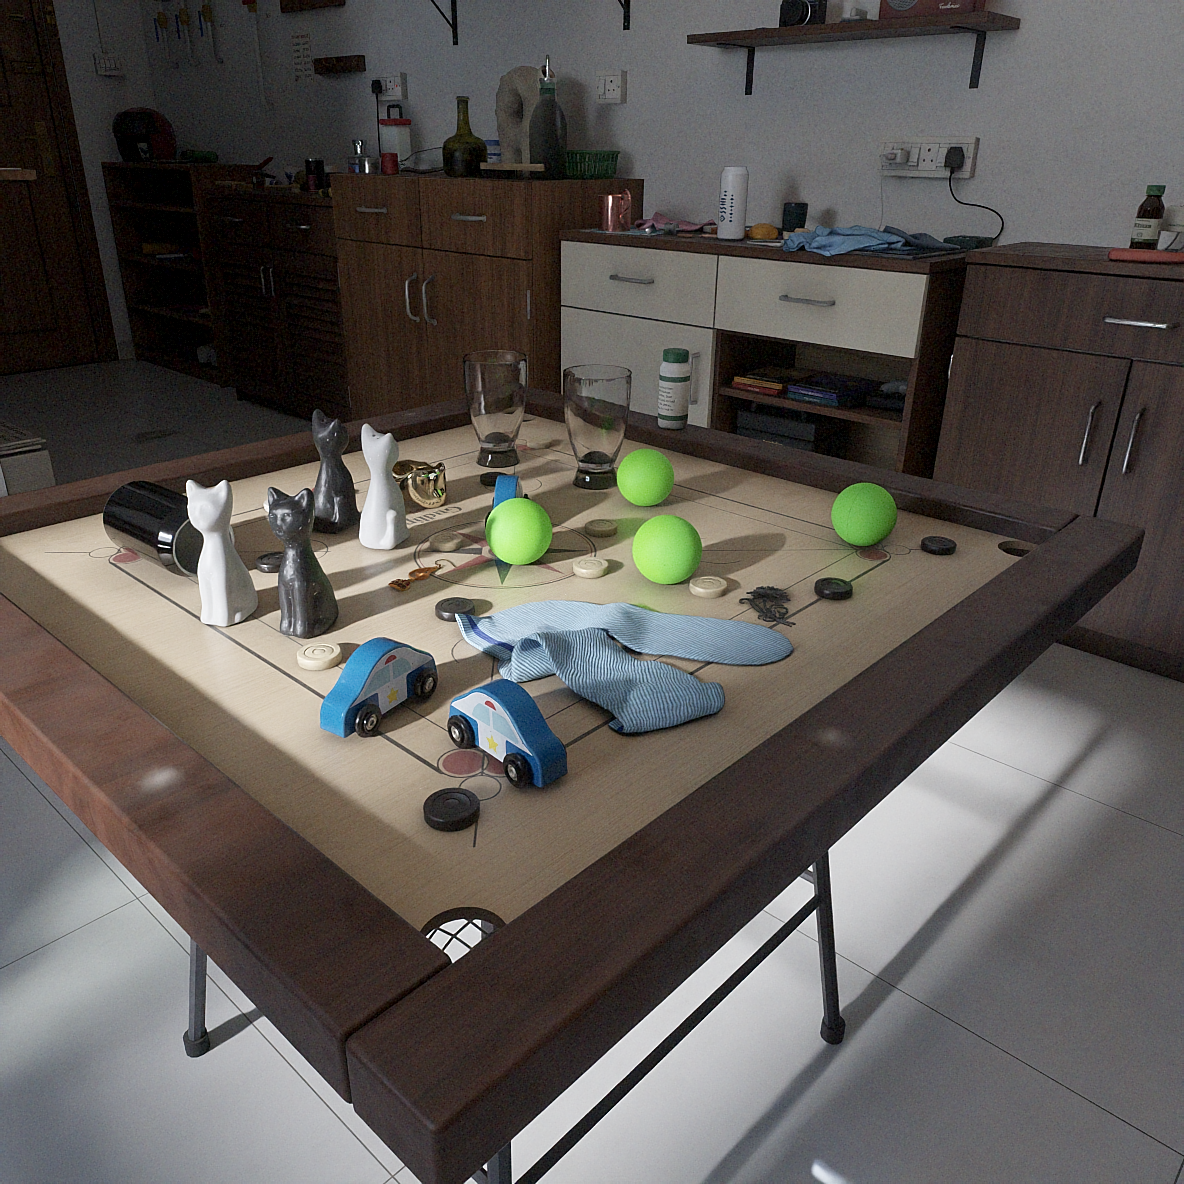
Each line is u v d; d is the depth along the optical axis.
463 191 2.699
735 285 2.281
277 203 3.440
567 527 0.973
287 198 3.379
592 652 0.702
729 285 2.292
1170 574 1.900
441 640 0.749
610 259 2.513
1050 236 2.154
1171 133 1.949
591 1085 1.124
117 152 4.557
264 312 3.718
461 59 3.199
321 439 0.919
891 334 2.056
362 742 0.620
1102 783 1.671
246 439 3.558
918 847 1.513
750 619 0.787
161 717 0.645
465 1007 0.404
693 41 2.421
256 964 0.433
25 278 4.437
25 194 4.341
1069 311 1.885
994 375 2.018
